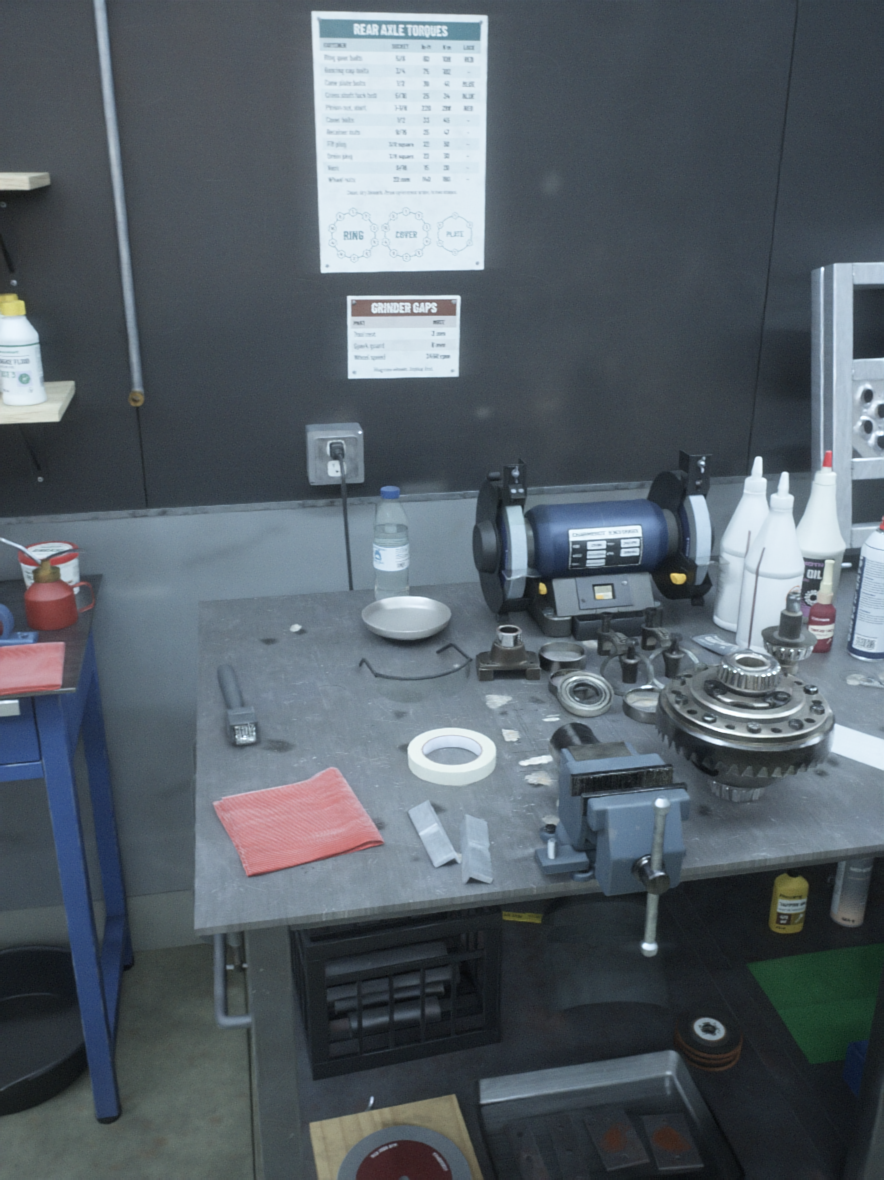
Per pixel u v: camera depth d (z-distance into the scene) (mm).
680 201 2077
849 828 1331
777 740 1277
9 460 2012
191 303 1974
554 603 1848
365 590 2041
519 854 1281
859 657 1764
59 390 1905
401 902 1199
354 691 1663
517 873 1247
